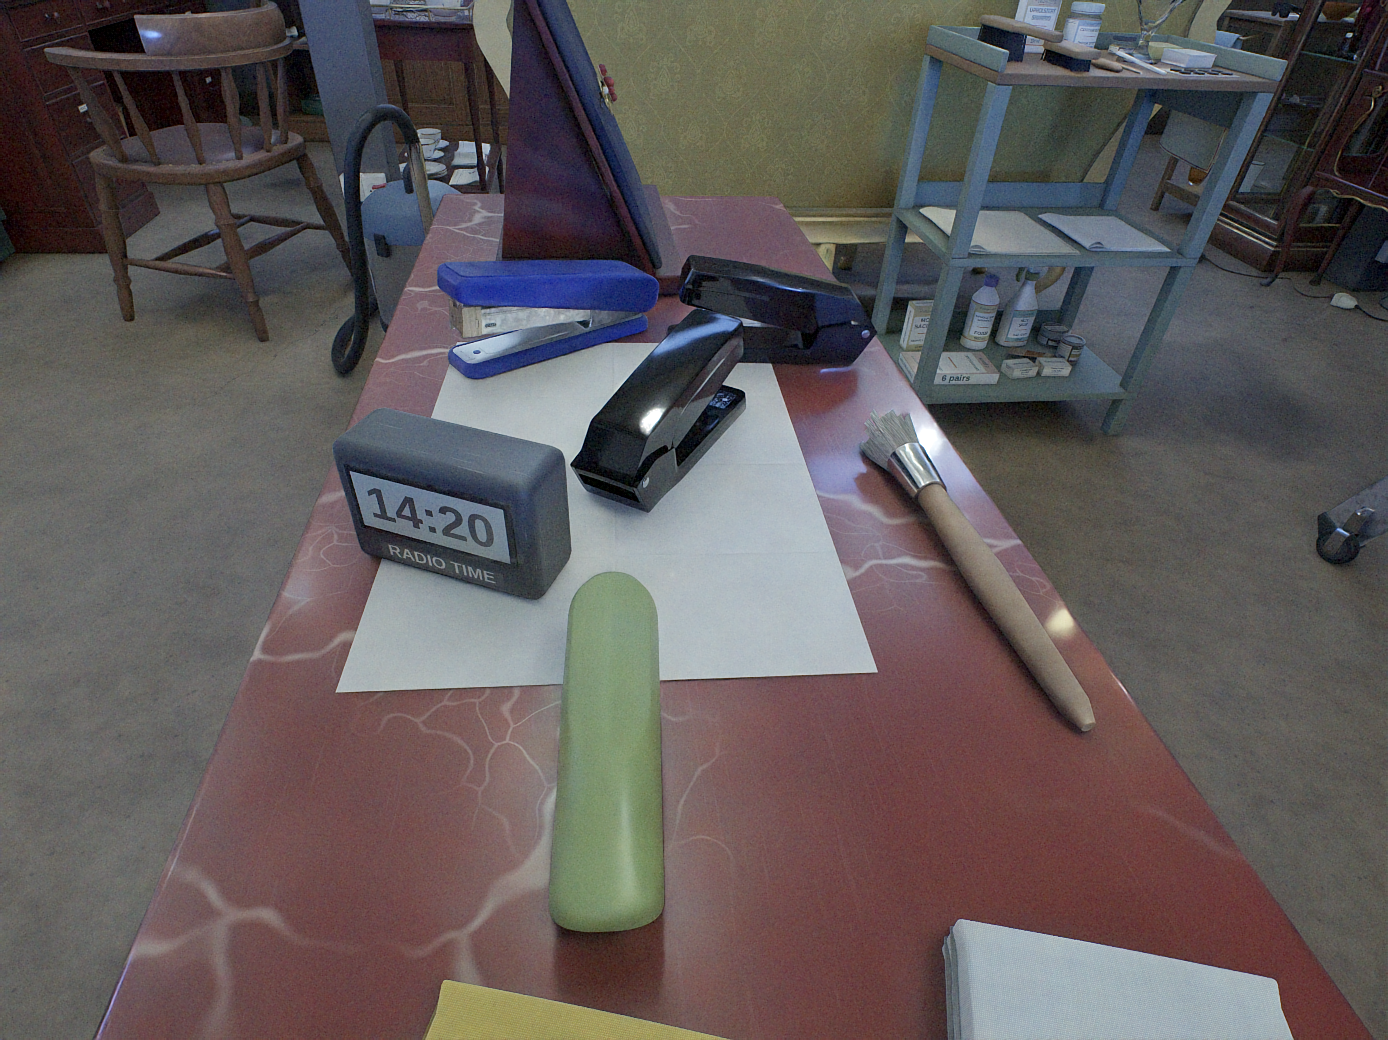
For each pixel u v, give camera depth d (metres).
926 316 2.021
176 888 0.233
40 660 1.296
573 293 0.494
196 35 1.830
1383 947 1.025
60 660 1.298
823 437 0.450
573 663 0.252
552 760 0.273
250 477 1.719
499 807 0.258
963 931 0.214
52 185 2.542
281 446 1.819
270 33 1.989
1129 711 0.302
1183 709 1.324
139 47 3.223
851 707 0.298
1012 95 1.995
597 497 0.394
